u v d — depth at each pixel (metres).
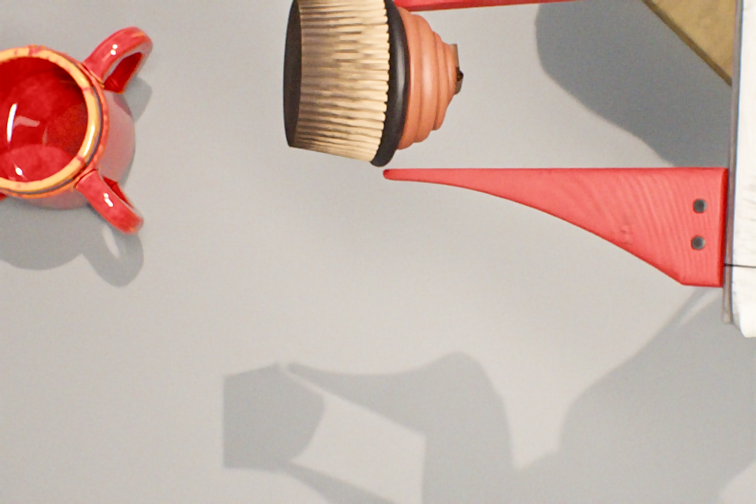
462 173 0.430
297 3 0.426
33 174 0.781
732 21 0.777
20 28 0.791
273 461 0.782
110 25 0.791
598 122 0.790
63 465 0.781
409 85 0.421
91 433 0.782
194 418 0.783
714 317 0.786
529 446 0.783
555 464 0.782
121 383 0.783
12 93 0.776
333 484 0.781
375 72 0.415
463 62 0.791
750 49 0.364
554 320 0.786
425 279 0.786
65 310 0.785
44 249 0.786
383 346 0.785
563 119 0.790
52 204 0.735
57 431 0.782
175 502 0.781
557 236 0.788
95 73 0.710
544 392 0.784
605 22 0.793
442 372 0.784
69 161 0.781
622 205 0.392
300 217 0.787
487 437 0.783
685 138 0.790
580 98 0.791
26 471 0.781
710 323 0.786
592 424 0.783
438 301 0.786
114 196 0.704
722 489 0.782
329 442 0.782
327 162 0.789
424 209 0.788
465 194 0.788
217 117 0.789
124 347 0.784
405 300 0.786
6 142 0.780
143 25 0.791
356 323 0.785
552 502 0.782
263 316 0.785
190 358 0.784
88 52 0.791
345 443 0.782
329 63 0.412
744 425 0.784
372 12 0.420
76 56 0.791
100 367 0.784
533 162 0.789
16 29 0.791
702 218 0.375
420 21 0.433
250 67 0.791
